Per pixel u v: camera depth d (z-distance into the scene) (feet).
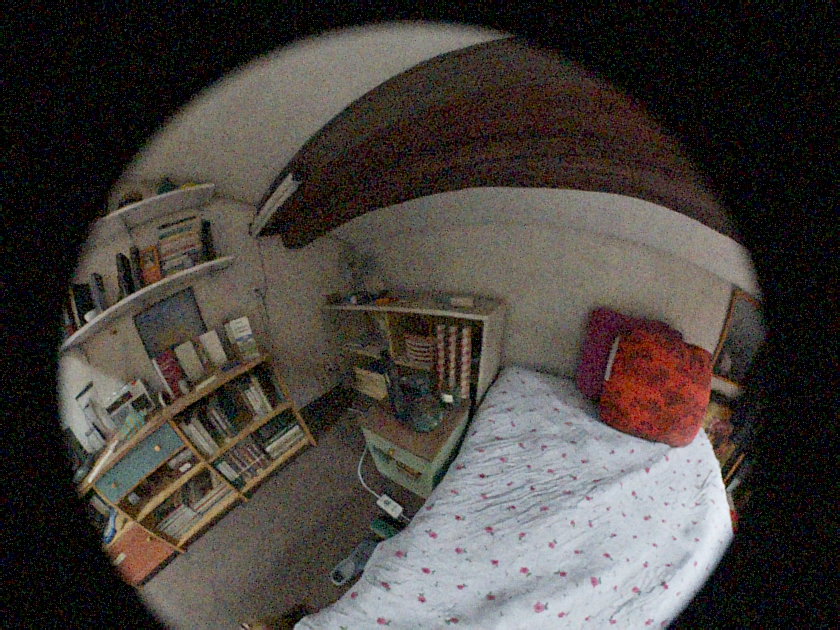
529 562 0.993
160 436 1.284
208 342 2.339
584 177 0.726
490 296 3.560
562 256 2.409
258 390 2.796
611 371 1.928
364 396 5.510
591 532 1.046
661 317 1.649
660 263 1.303
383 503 2.785
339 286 4.800
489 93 0.370
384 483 3.193
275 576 1.558
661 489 0.986
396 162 1.367
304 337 4.383
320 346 4.843
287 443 3.480
